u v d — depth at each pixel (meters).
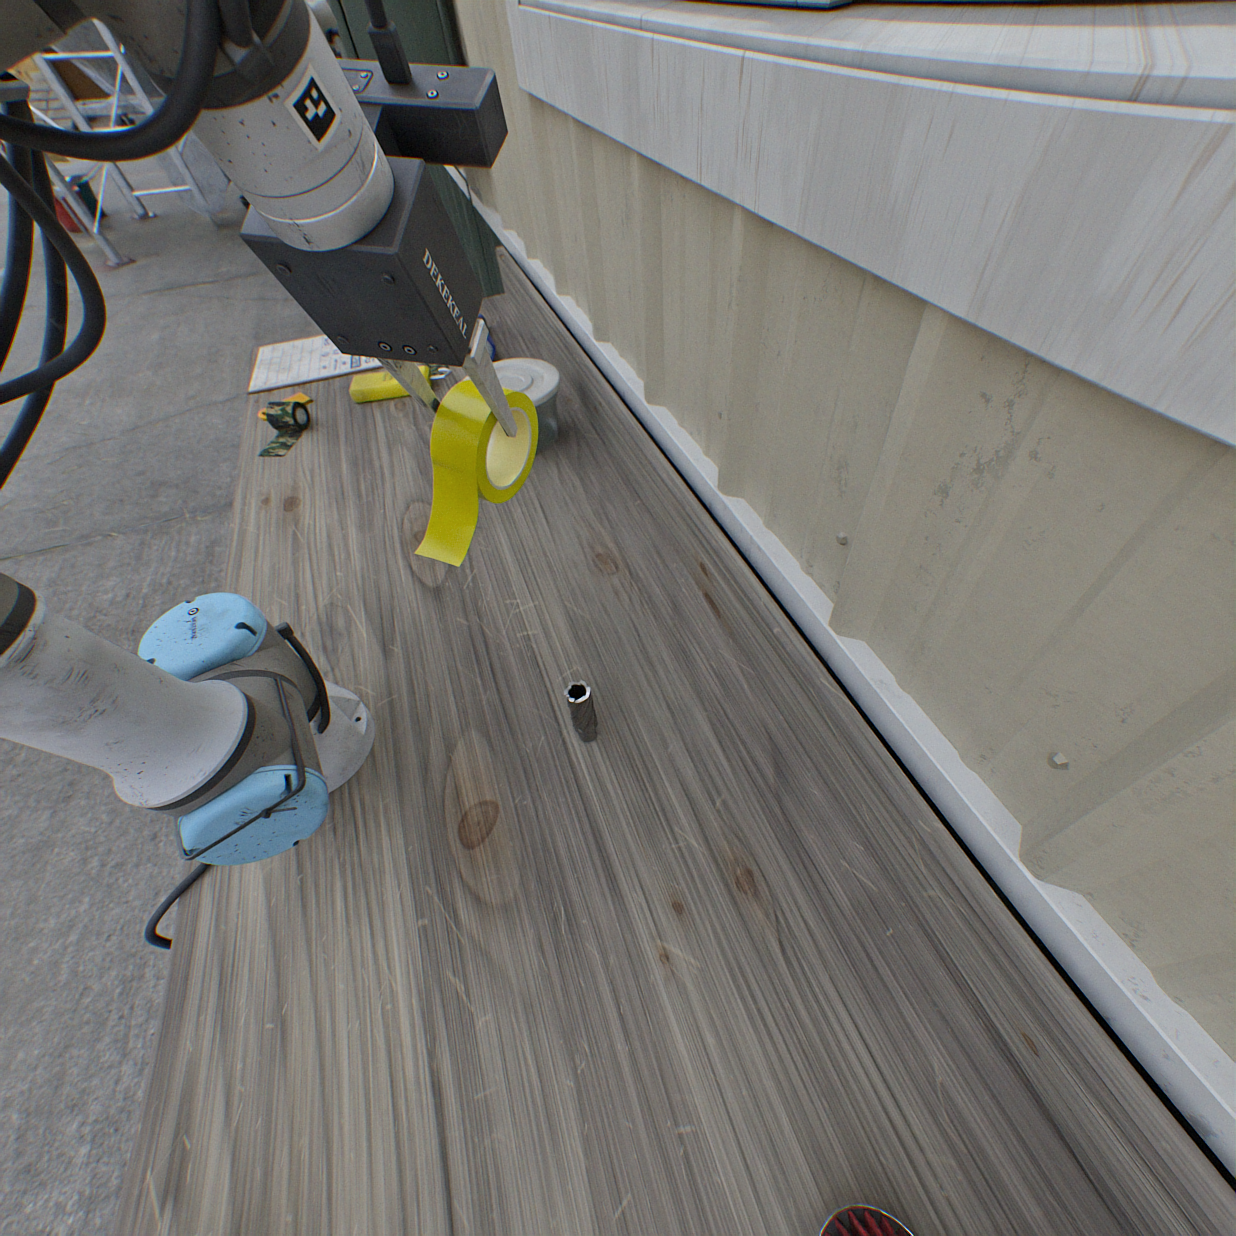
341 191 0.246
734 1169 0.392
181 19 0.190
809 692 0.527
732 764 0.578
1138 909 0.344
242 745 0.387
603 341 0.951
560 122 0.839
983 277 0.280
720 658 0.662
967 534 0.369
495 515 0.864
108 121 8.832
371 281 0.285
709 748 0.591
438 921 0.506
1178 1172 0.313
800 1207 0.380
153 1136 0.434
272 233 0.273
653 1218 0.382
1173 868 0.315
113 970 1.307
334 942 0.502
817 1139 0.398
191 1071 0.455
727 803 0.553
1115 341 0.237
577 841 0.541
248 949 0.505
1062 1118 0.382
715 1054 0.431
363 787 0.595
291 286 0.301
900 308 0.363
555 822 0.554
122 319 3.877
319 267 0.283
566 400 1.065
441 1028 0.455
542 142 0.922
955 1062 0.418
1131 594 0.284
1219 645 0.260
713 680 0.644
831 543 0.522
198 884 0.545
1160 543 0.265
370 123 0.278
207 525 2.347
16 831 1.546
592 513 0.848
